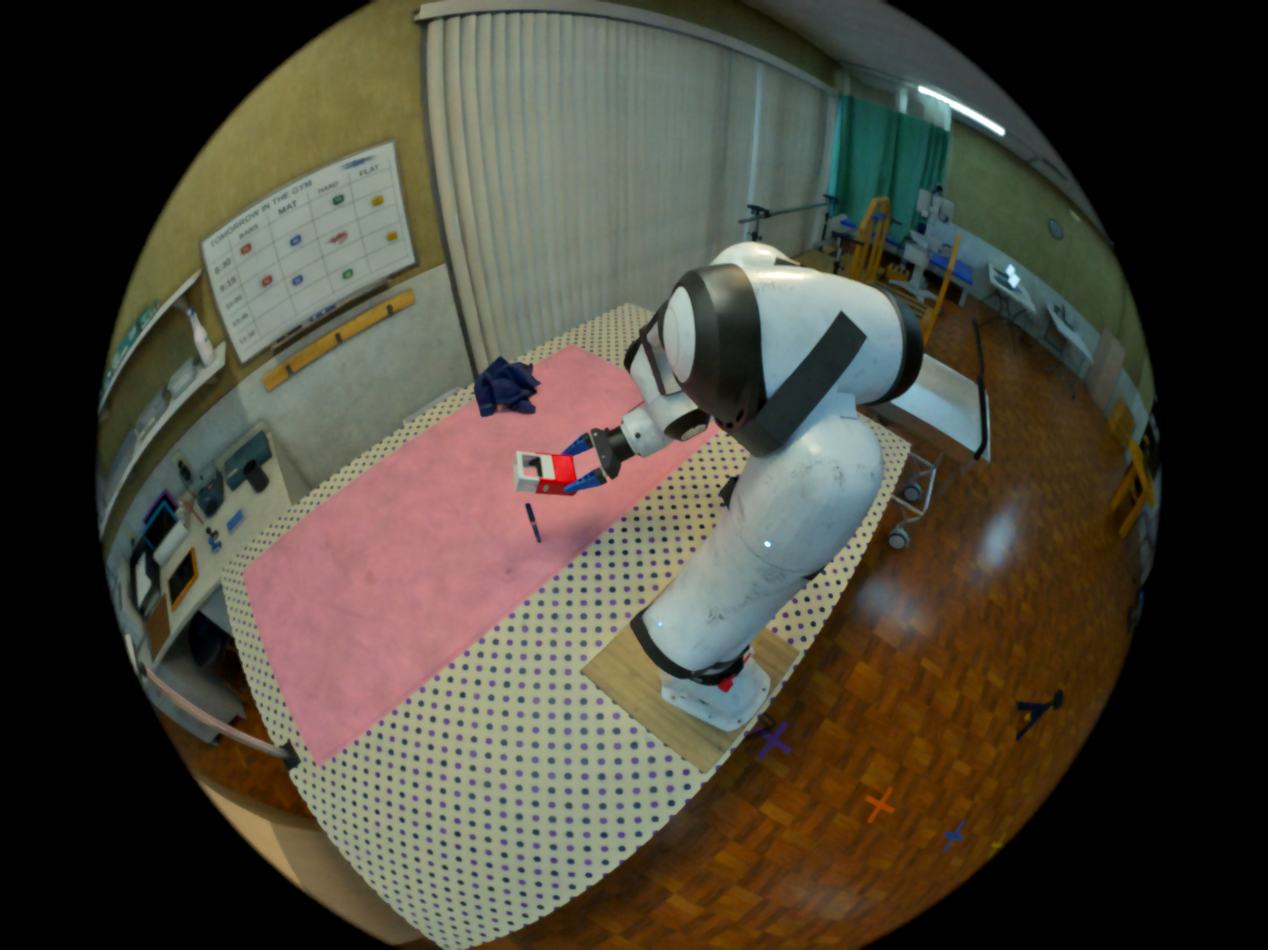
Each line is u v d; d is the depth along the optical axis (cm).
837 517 26.1
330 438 166.4
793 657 75.0
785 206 365.6
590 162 186.1
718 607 39.6
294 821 52.6
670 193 242.4
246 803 43.5
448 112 117.6
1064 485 207.4
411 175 129.5
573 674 74.9
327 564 88.2
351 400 167.1
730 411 27.4
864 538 94.5
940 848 73.2
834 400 26.7
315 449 161.8
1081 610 133.4
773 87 239.0
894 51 142.7
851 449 25.2
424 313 175.6
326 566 87.8
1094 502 191.8
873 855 85.2
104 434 41.0
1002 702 117.3
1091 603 132.9
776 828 104.4
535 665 75.9
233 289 93.0
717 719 66.8
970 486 210.2
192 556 88.2
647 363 65.4
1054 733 85.7
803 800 111.0
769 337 24.3
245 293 98.9
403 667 73.0
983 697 122.9
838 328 24.3
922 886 57.6
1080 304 288.3
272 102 49.1
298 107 64.3
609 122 175.9
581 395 130.5
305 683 66.3
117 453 54.7
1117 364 229.6
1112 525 170.6
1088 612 129.6
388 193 126.3
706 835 105.5
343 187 108.8
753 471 30.5
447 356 199.5
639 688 72.2
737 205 303.8
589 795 58.7
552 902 42.0
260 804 61.9
